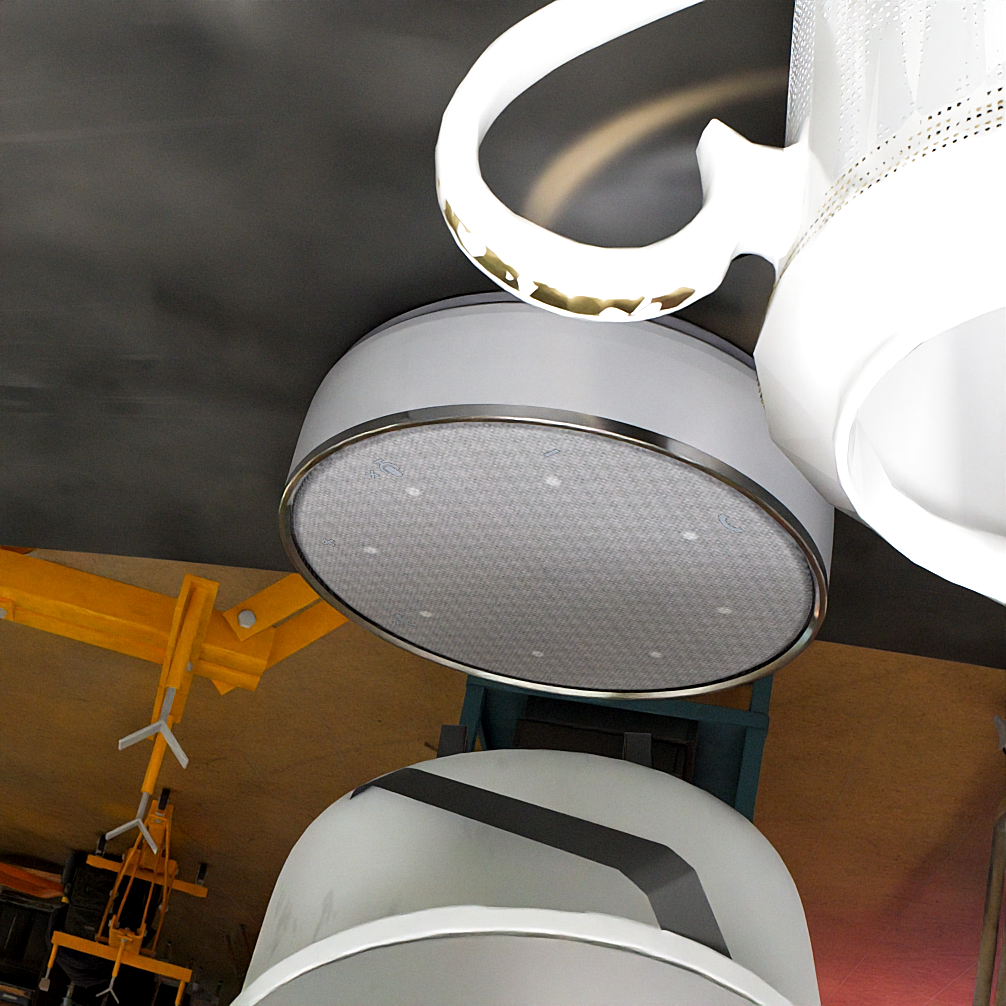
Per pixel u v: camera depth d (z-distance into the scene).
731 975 0.117
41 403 0.325
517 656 0.311
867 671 2.066
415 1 0.175
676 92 0.176
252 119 0.209
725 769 2.166
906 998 3.980
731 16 0.159
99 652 3.105
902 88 0.096
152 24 0.193
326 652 2.716
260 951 0.163
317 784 3.631
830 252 0.102
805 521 0.224
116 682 3.281
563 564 0.262
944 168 0.089
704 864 0.147
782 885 0.153
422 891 0.147
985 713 2.056
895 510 0.128
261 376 0.287
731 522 0.227
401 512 0.262
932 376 0.142
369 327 0.258
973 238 0.091
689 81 0.173
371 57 0.188
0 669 3.438
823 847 2.920
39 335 0.294
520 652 0.309
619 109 0.183
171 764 3.851
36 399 0.324
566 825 0.135
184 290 0.263
